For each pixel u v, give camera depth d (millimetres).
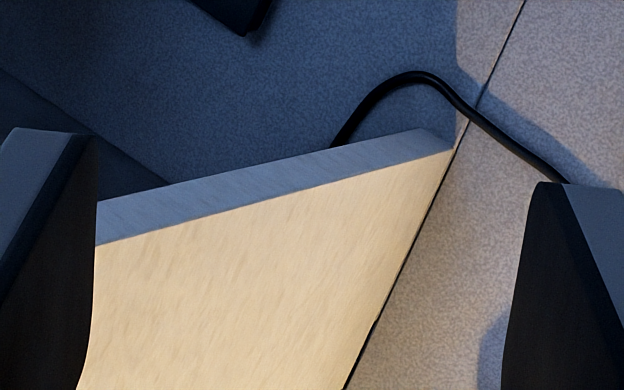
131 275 421
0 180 97
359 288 604
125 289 422
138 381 465
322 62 643
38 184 97
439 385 634
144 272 427
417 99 619
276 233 496
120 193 765
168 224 425
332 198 523
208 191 459
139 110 705
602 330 84
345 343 628
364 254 586
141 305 437
